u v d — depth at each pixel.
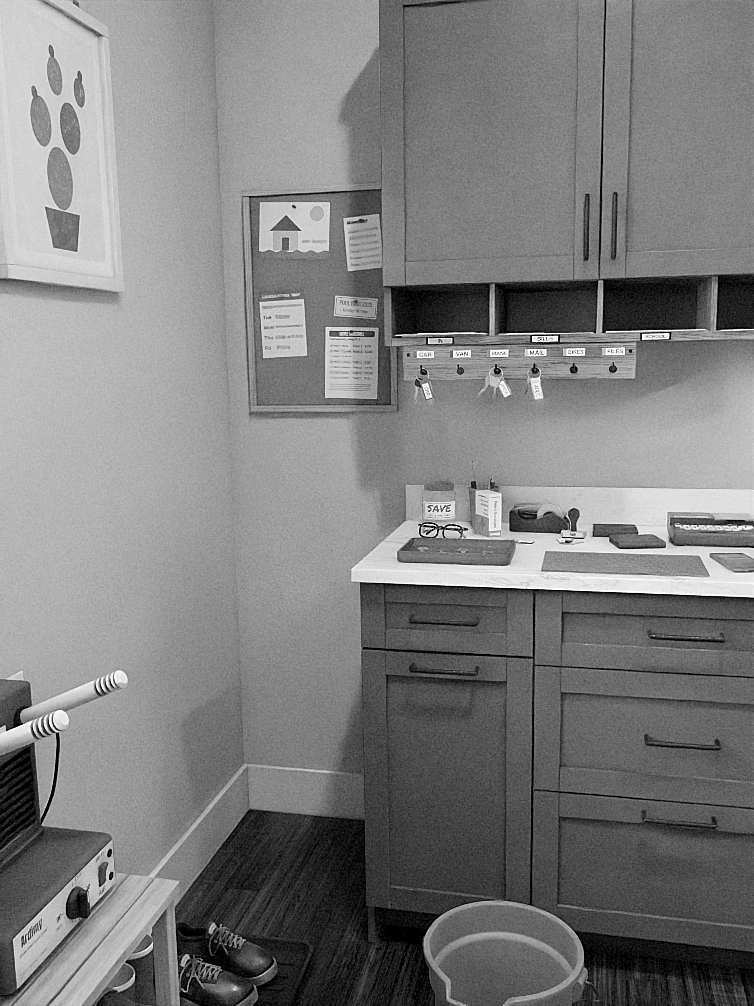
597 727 1.969
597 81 2.012
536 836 2.029
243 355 2.638
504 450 2.515
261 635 2.764
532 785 2.034
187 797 2.444
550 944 1.844
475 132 2.094
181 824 2.411
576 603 1.928
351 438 2.606
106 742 2.024
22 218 1.670
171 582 2.324
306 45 2.461
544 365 2.157
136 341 2.120
